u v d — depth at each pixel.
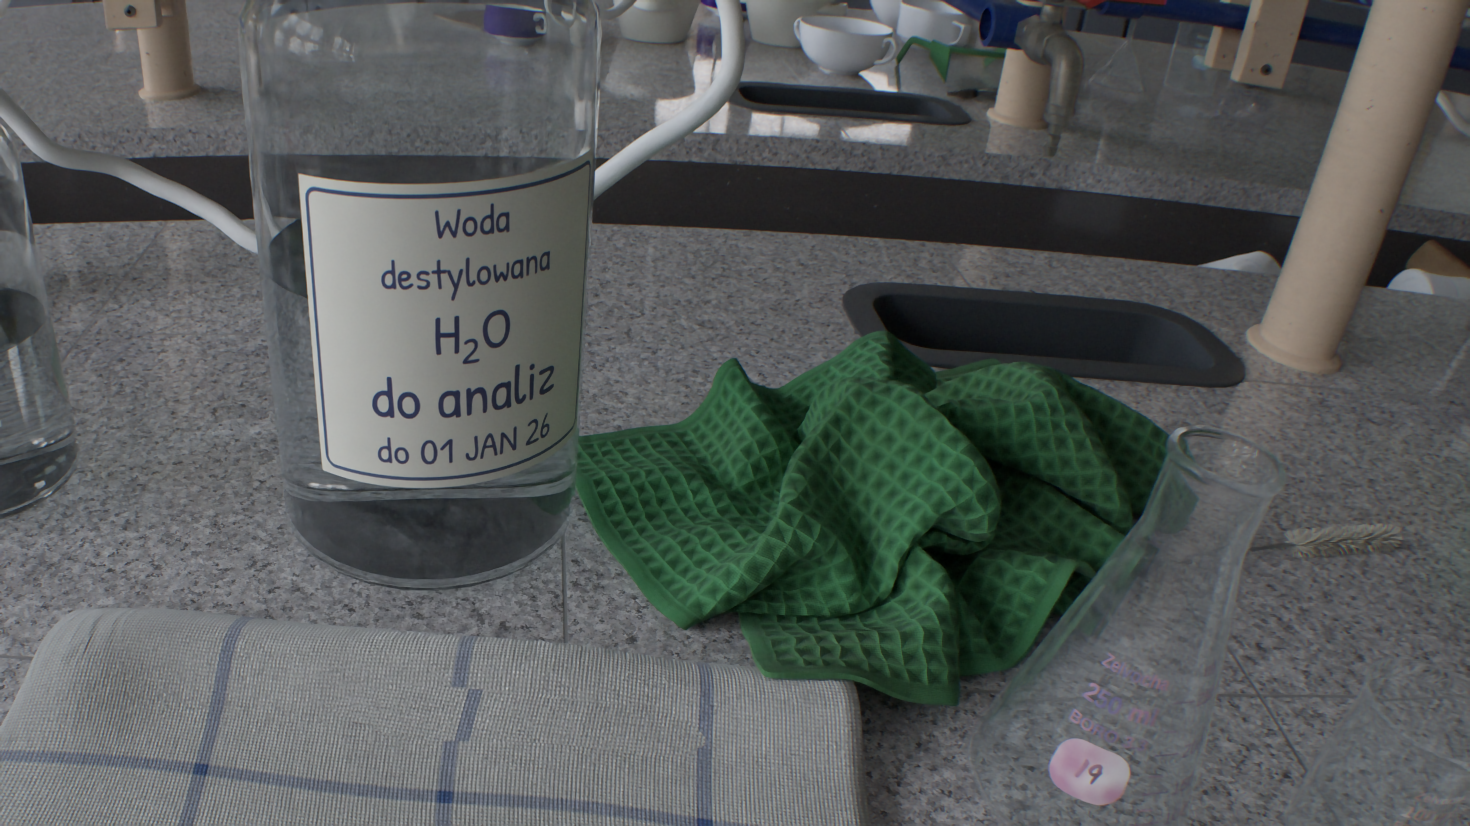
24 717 0.410
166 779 0.388
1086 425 0.479
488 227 0.379
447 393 0.415
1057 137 0.610
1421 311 0.765
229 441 0.580
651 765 0.392
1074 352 0.743
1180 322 0.711
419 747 0.400
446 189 0.367
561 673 0.409
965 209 1.062
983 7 0.685
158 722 0.410
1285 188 1.009
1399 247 1.030
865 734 0.412
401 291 0.389
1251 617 0.463
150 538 0.512
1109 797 0.342
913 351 0.660
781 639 0.431
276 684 0.417
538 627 0.462
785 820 0.370
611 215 1.096
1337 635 0.452
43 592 0.481
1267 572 0.490
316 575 0.490
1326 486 0.552
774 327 0.689
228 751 0.400
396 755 0.398
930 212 1.067
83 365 0.652
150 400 0.616
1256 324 0.712
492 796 0.383
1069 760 0.347
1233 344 0.694
